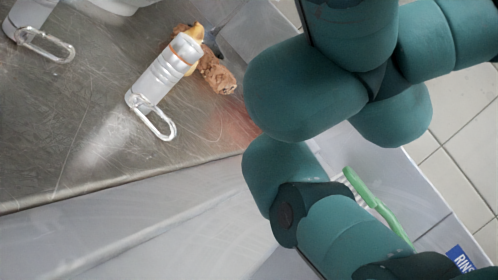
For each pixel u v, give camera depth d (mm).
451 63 78
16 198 131
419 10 77
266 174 104
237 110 421
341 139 617
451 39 75
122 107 238
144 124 245
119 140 211
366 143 604
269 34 641
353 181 543
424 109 89
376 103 84
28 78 182
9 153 142
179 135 273
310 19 67
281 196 99
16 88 170
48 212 139
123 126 224
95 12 309
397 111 86
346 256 77
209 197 245
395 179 593
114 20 330
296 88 73
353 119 92
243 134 380
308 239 88
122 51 297
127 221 172
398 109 86
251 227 278
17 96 167
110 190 178
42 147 160
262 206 105
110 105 229
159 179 216
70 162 168
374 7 59
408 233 592
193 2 683
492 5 71
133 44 325
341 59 73
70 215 147
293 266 511
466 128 566
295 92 73
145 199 193
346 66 74
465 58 77
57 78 203
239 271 227
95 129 200
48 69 202
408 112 87
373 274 69
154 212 192
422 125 91
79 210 153
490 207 563
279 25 633
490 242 566
